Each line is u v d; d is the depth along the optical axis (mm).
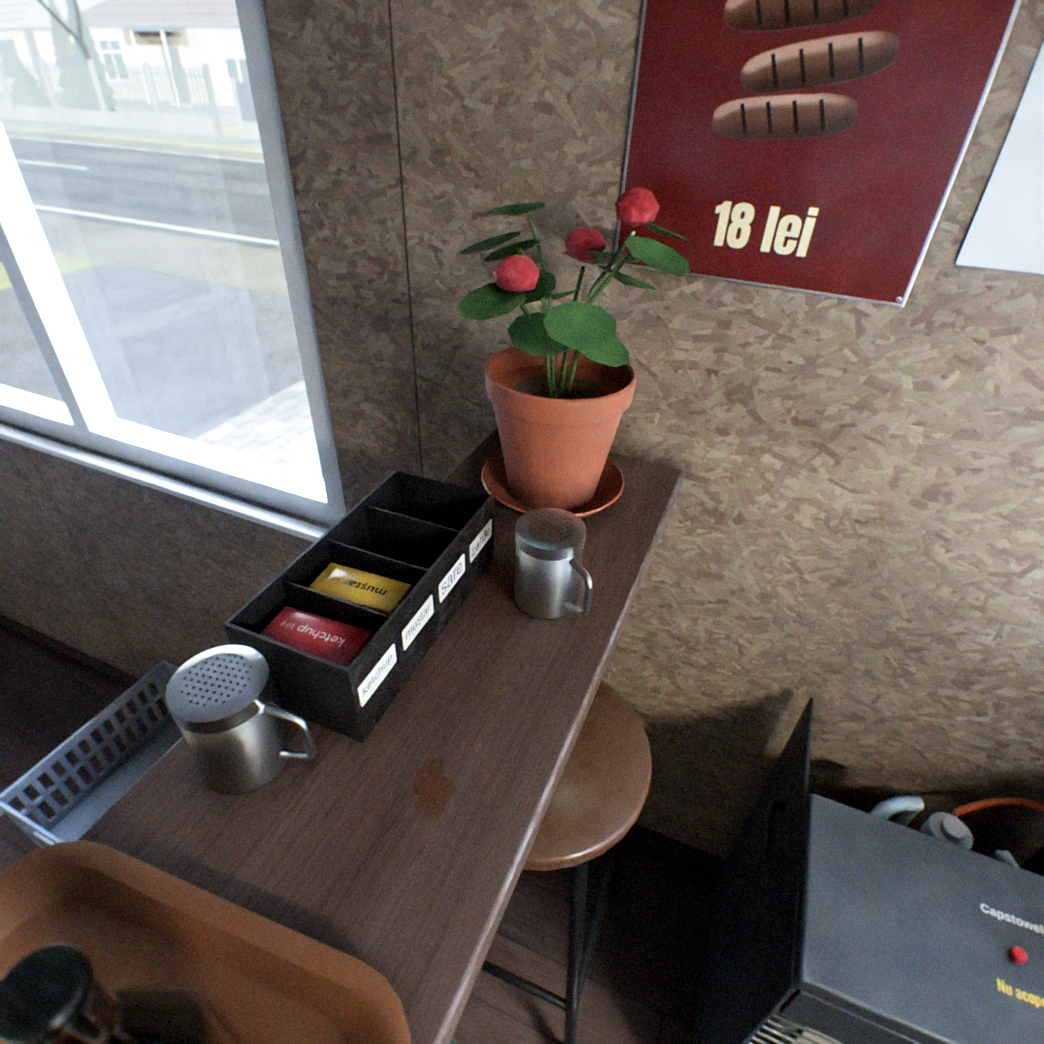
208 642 1840
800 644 991
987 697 909
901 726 1001
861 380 743
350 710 488
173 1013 356
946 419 729
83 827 1639
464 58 722
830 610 935
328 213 903
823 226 670
